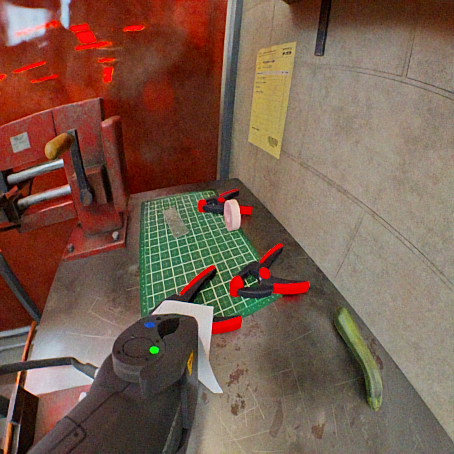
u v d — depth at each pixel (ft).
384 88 0.676
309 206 1.433
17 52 11.300
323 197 1.278
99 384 0.225
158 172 2.422
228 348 0.834
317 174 1.297
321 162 1.238
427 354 0.571
